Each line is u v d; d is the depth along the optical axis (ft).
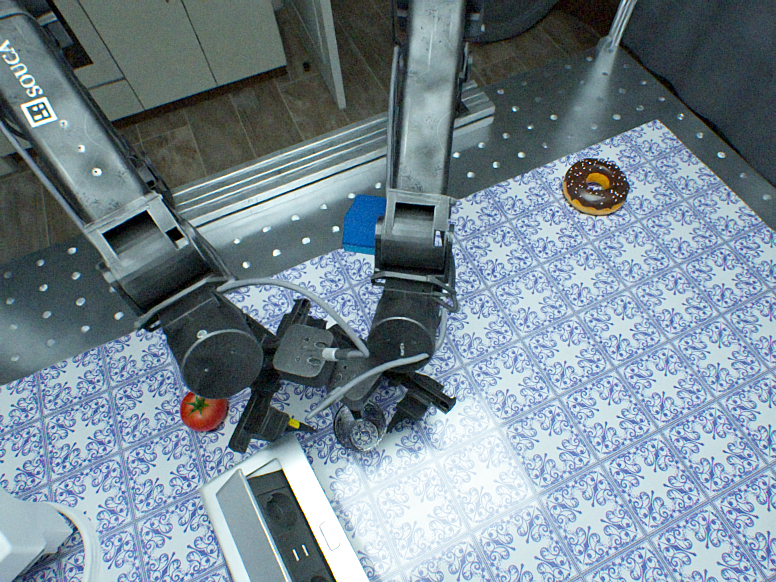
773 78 2.491
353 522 1.974
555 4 8.182
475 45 7.856
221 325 1.238
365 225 2.555
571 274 2.469
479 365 2.263
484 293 2.438
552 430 2.113
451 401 1.764
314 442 2.129
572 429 2.112
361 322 2.390
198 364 1.217
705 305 2.360
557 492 1.996
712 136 2.877
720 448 2.051
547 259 2.516
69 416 2.226
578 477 2.020
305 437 2.140
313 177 2.704
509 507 1.977
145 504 2.037
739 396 2.149
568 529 1.932
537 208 2.669
